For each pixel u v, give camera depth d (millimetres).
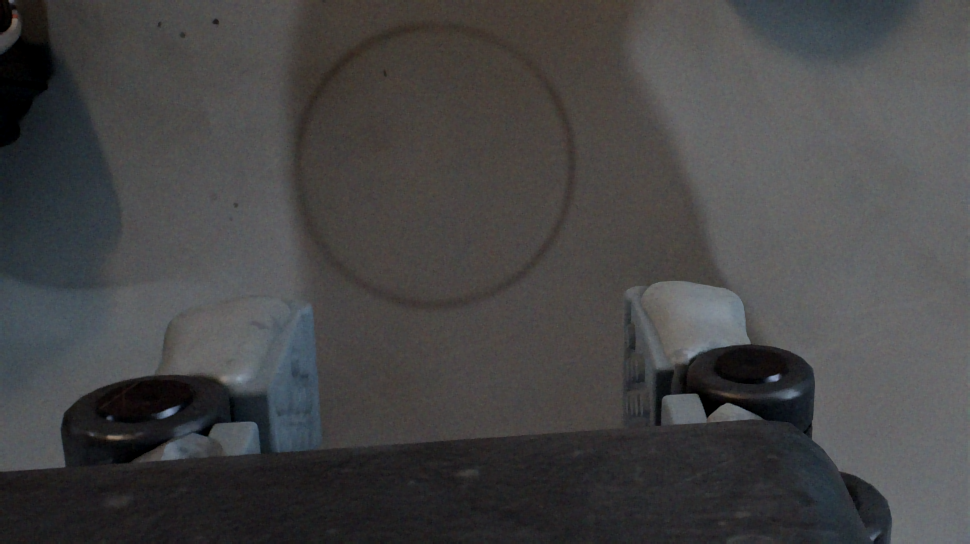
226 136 305
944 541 300
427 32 304
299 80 305
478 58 304
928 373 300
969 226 300
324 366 304
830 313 301
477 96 304
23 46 301
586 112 303
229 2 305
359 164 304
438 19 304
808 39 302
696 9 302
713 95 302
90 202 306
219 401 116
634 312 146
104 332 305
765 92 302
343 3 305
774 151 302
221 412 115
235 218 305
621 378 302
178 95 305
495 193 303
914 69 301
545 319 303
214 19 305
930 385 300
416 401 303
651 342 137
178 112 305
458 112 304
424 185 304
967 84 301
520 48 303
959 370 300
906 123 301
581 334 302
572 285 303
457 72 304
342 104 304
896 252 301
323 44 305
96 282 305
